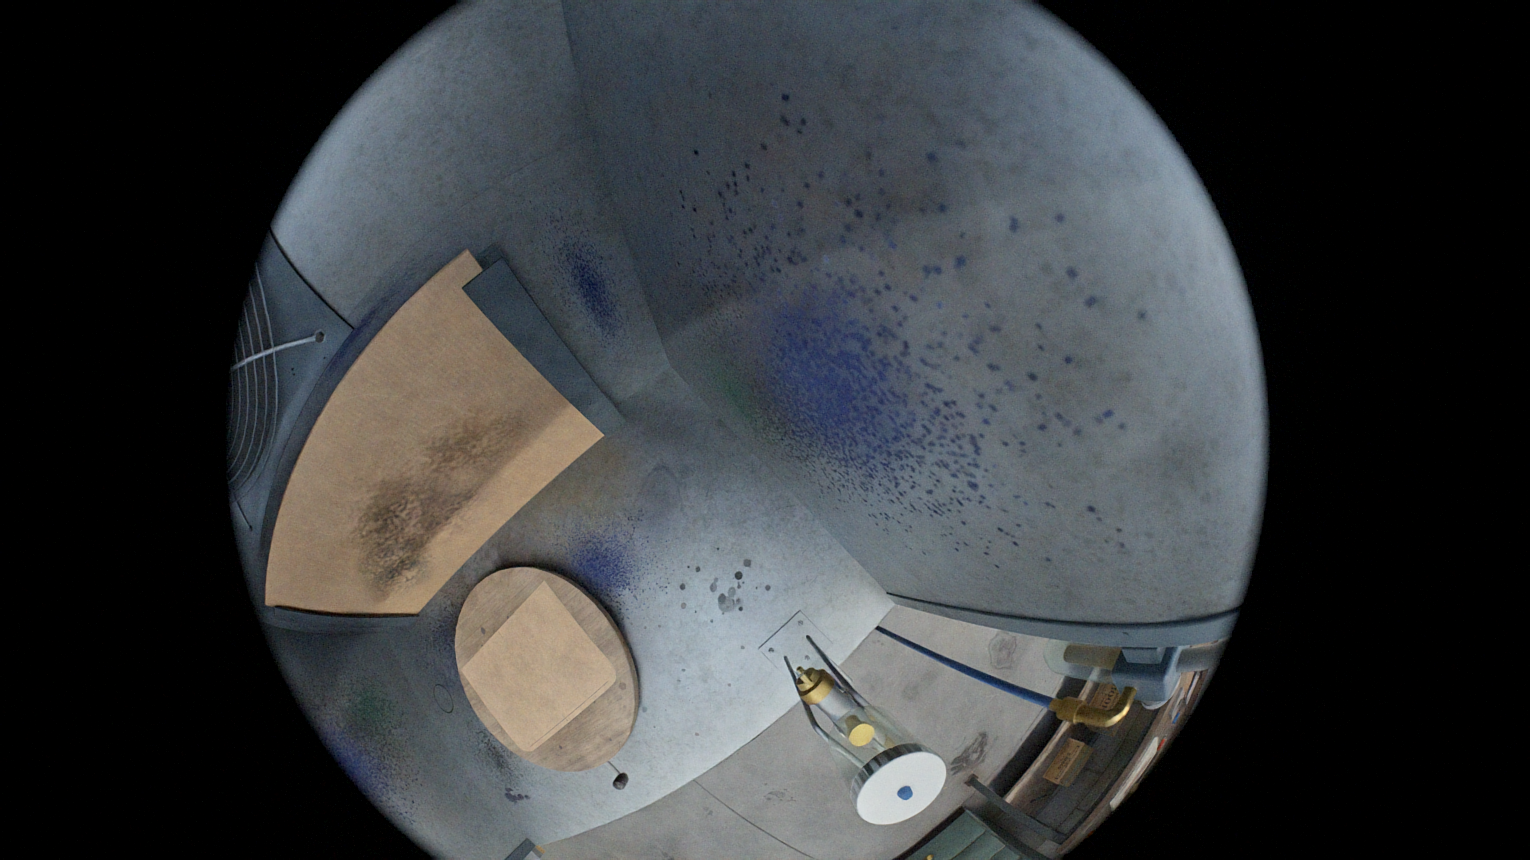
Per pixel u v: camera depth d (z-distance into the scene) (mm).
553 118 151
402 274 149
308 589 130
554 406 369
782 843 748
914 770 116
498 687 316
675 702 363
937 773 114
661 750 333
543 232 228
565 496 464
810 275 148
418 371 195
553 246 246
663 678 375
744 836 769
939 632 1117
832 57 57
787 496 470
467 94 86
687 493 470
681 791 866
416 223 132
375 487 206
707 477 479
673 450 493
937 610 295
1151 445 54
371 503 208
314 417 125
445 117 88
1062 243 53
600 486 471
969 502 160
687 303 295
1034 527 124
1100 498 82
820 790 871
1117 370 58
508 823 219
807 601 418
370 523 216
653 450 492
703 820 805
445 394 233
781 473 441
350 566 202
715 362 348
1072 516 99
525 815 244
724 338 285
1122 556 79
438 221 147
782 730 989
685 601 416
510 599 369
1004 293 79
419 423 224
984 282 83
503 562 421
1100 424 71
